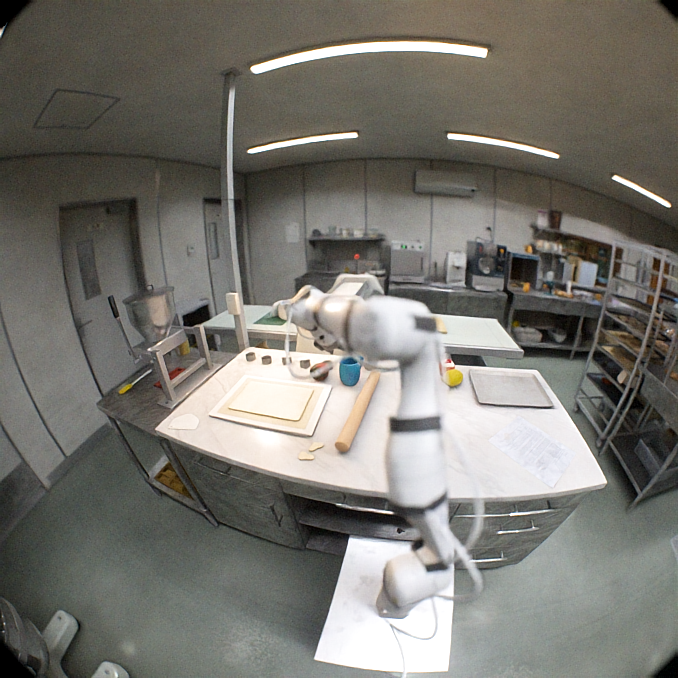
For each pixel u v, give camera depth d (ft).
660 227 6.623
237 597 2.580
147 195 6.356
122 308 6.565
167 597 2.202
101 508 3.363
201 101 3.685
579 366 8.659
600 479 1.580
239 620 2.193
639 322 4.322
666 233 6.527
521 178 8.846
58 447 3.743
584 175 6.360
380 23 1.907
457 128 5.811
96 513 3.190
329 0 1.418
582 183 7.396
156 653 1.121
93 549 2.392
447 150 8.089
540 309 8.834
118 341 6.487
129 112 2.954
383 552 1.872
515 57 1.976
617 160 3.810
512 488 1.844
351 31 2.135
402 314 1.117
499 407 2.957
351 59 2.951
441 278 11.664
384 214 11.115
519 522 2.054
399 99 4.511
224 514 3.352
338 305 1.450
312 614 2.465
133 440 5.579
